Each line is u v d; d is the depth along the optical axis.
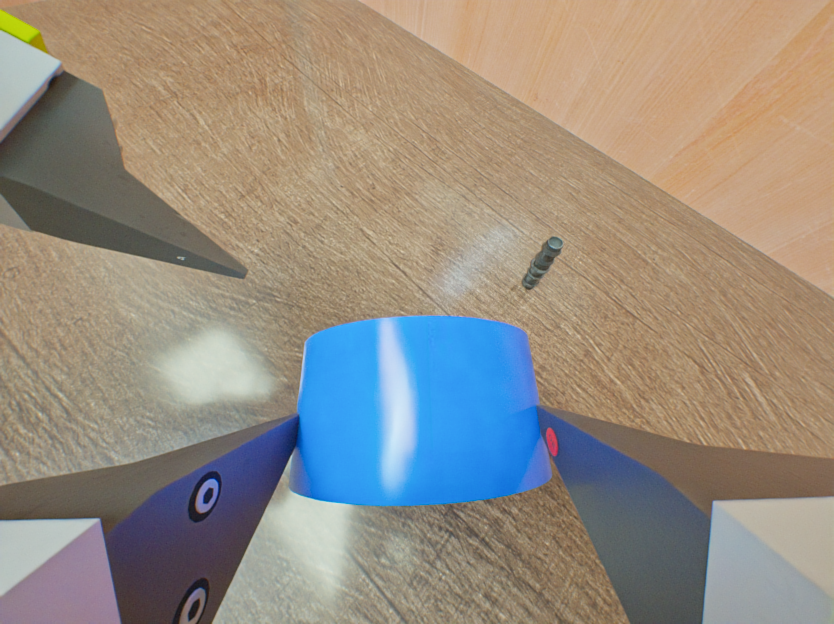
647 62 0.298
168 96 0.330
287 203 0.283
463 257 0.279
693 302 0.287
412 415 0.077
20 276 0.223
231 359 0.215
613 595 0.180
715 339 0.271
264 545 0.172
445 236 0.288
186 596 0.051
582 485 0.069
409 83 0.395
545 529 0.191
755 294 0.301
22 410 0.187
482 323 0.092
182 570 0.050
